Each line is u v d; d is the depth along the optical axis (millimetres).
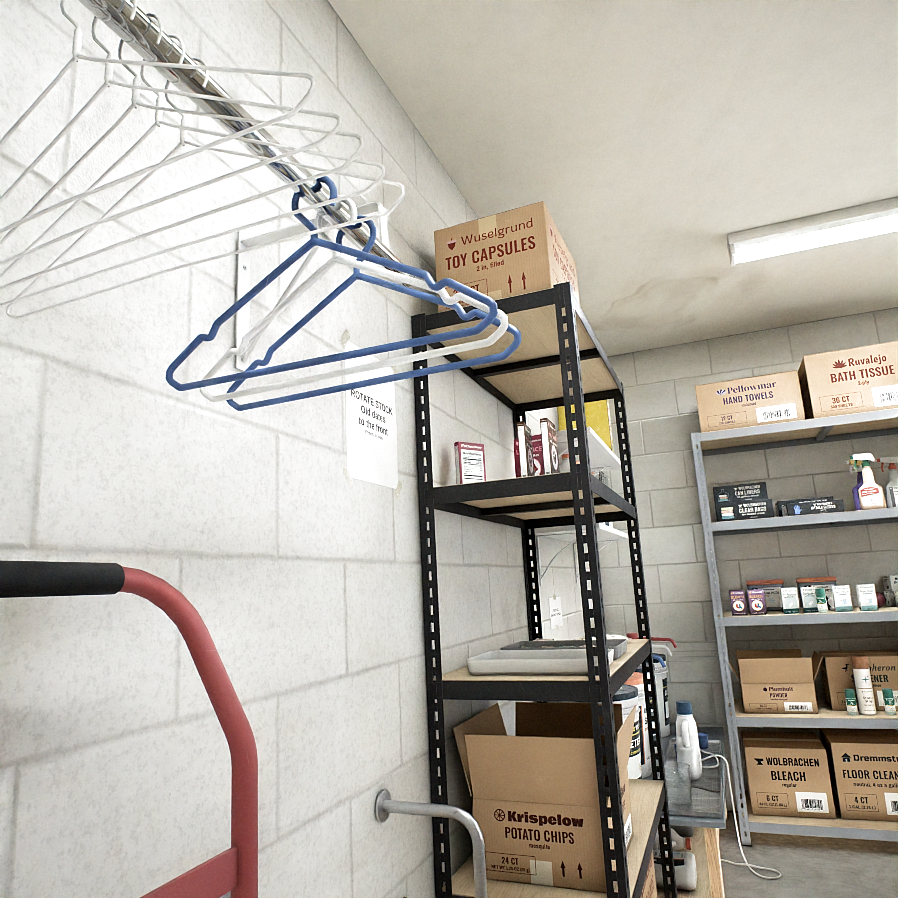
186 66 392
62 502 692
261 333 986
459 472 1694
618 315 3246
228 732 629
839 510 2964
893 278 2969
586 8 1479
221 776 853
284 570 1035
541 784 1392
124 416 783
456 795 1532
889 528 3152
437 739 1419
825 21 1540
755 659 2898
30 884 608
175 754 788
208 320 942
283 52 1225
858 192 2266
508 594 2095
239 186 1049
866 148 2025
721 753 2718
